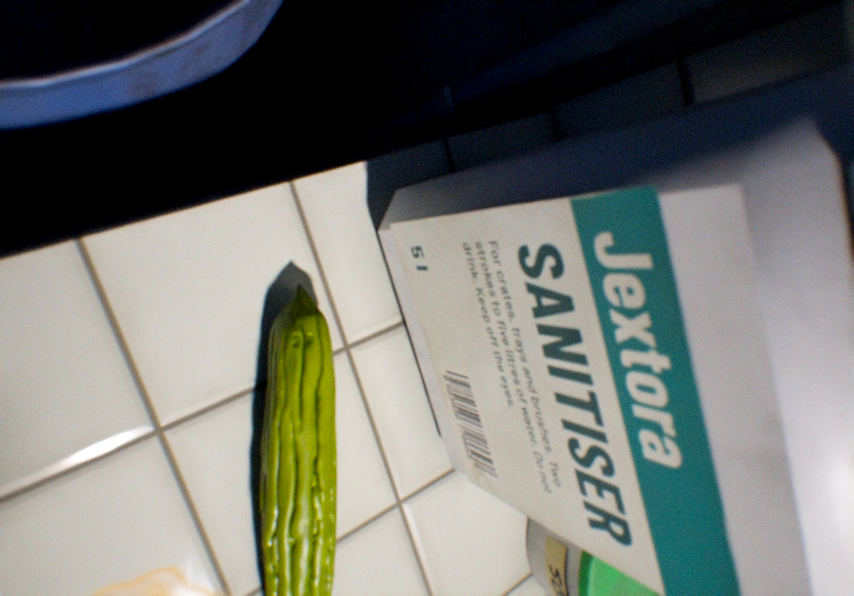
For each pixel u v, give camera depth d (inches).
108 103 12.37
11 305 9.33
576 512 9.23
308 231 11.84
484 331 9.67
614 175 6.57
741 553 6.62
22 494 9.48
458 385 11.20
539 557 14.54
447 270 9.99
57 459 9.71
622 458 7.79
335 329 12.20
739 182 5.13
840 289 5.16
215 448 11.02
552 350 8.26
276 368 10.59
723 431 6.23
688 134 5.91
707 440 6.44
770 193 5.08
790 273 5.22
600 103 13.69
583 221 6.86
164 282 10.48
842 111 5.30
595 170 6.89
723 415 6.15
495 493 11.50
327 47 25.47
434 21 18.55
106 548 10.12
